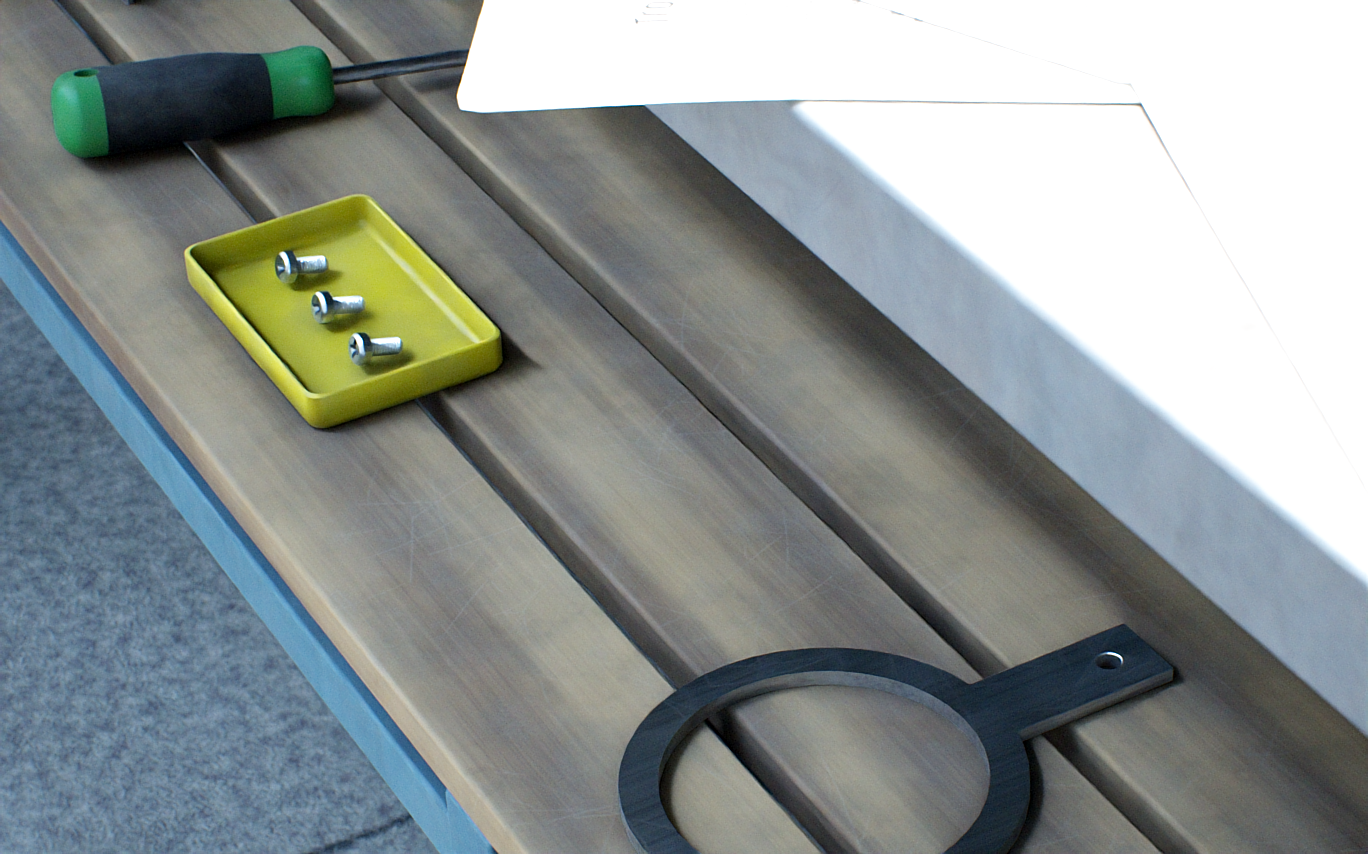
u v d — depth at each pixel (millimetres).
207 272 1224
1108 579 1065
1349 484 525
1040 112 619
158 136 1288
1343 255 576
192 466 1204
